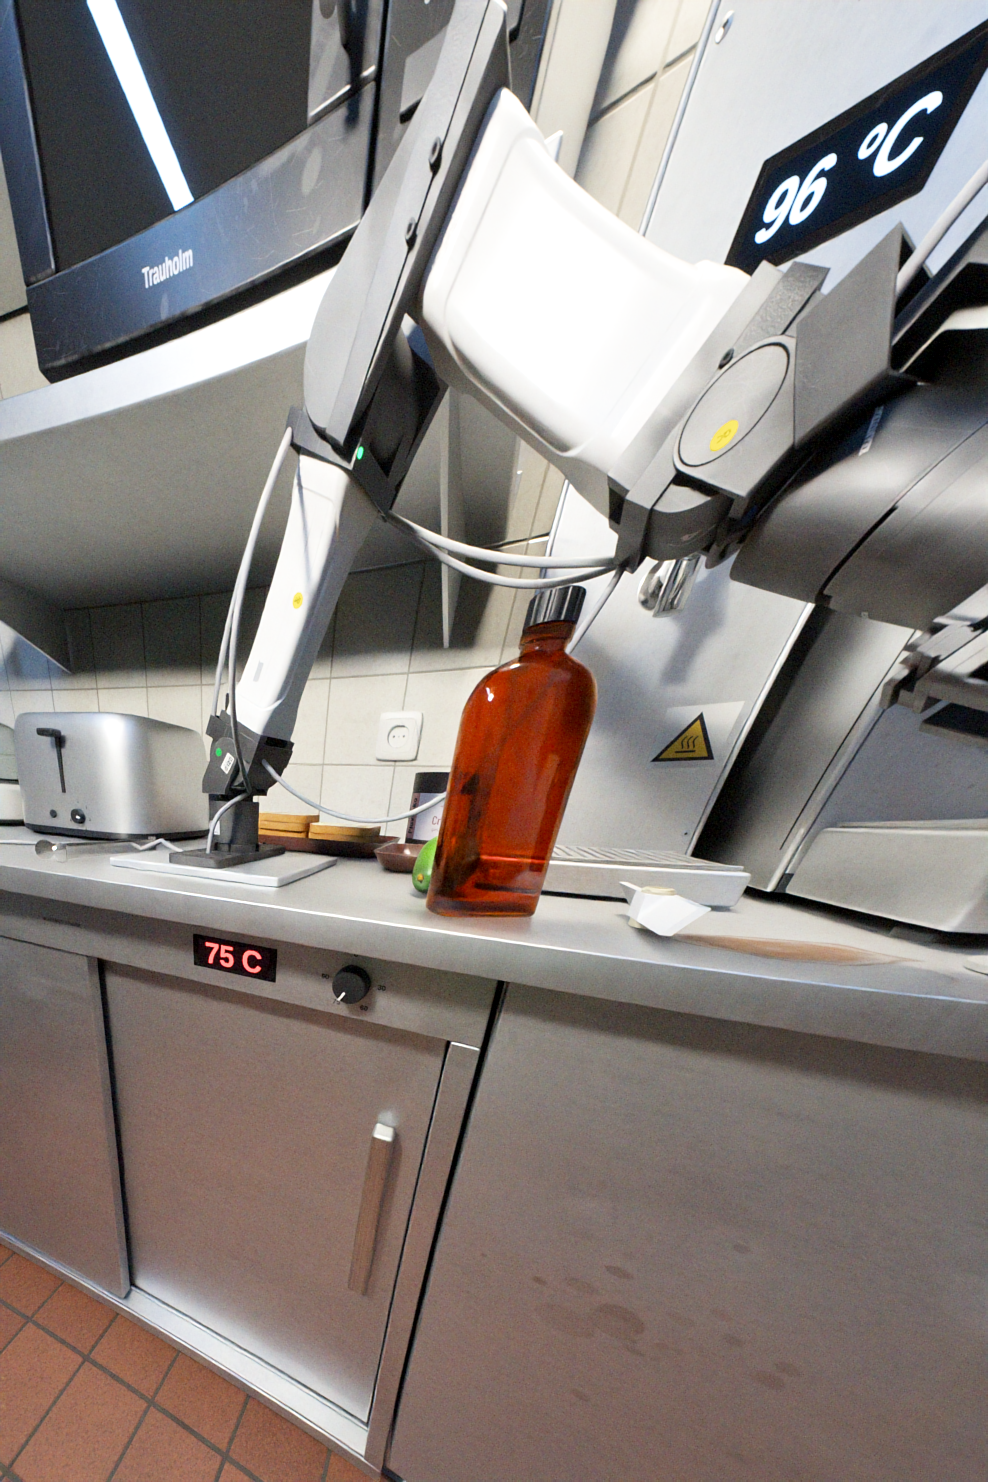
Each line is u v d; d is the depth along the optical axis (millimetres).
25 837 763
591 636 543
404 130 407
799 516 267
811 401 249
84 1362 856
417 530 417
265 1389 721
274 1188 613
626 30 614
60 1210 822
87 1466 738
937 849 343
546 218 297
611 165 631
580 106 550
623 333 286
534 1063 376
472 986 382
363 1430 690
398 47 402
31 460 621
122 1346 878
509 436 544
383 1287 587
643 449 284
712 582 499
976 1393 338
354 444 361
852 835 409
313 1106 539
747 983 273
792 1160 328
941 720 272
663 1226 377
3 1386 824
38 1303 944
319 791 973
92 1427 776
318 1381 708
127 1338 890
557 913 406
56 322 543
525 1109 392
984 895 315
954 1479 361
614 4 579
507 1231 438
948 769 414
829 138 434
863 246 437
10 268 874
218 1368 754
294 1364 721
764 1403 394
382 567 809
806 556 270
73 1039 645
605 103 626
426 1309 514
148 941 517
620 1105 359
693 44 601
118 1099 692
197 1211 701
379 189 319
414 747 863
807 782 461
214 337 479
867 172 431
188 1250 745
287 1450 759
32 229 529
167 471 611
